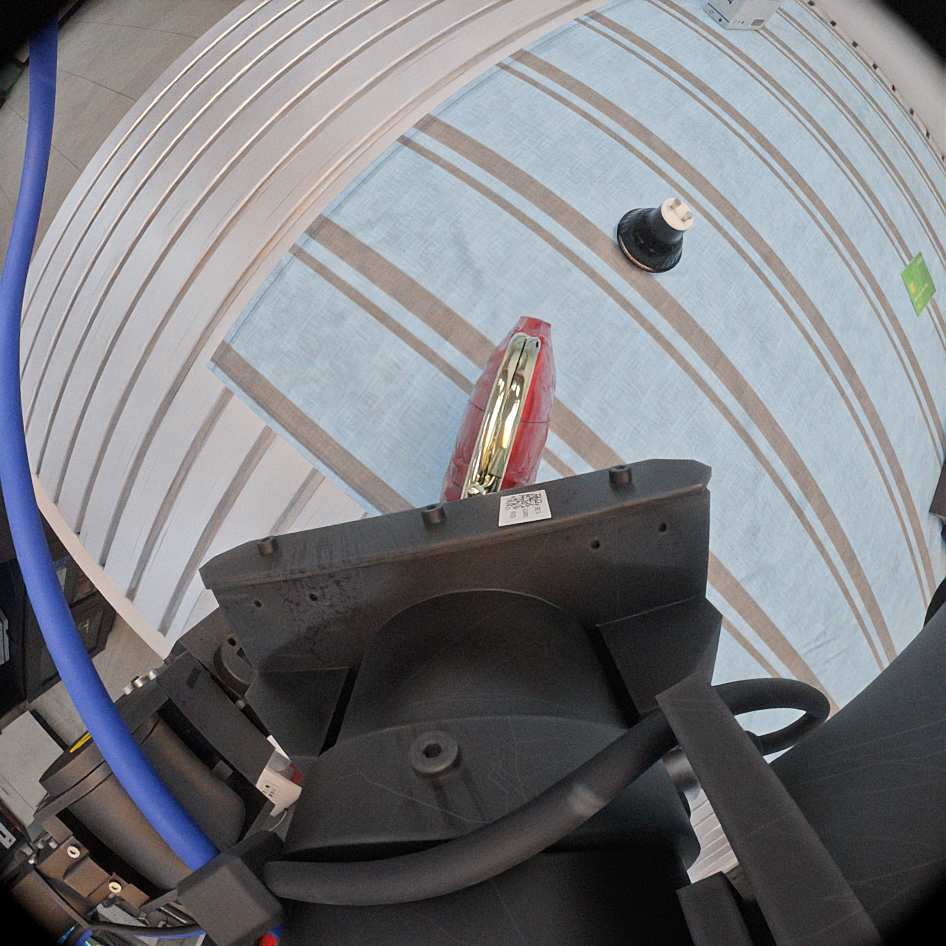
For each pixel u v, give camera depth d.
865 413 0.238
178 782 0.101
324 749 0.058
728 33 0.174
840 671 0.282
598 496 0.066
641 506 0.061
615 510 0.061
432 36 0.187
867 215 0.206
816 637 0.271
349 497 0.244
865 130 0.185
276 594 0.074
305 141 0.207
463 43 0.189
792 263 0.219
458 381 0.233
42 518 0.651
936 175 0.183
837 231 0.212
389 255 0.220
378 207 0.214
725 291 0.224
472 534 0.062
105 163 0.191
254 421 0.236
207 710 0.158
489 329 0.228
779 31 0.165
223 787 0.124
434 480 0.242
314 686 0.074
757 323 0.227
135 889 0.062
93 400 0.229
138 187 0.201
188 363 0.234
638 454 0.241
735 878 0.319
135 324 0.221
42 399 0.226
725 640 0.266
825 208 0.208
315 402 0.234
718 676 0.272
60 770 0.064
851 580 0.263
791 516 0.251
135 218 0.205
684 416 0.238
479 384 0.126
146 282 0.220
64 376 0.225
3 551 0.485
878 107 0.173
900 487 0.250
